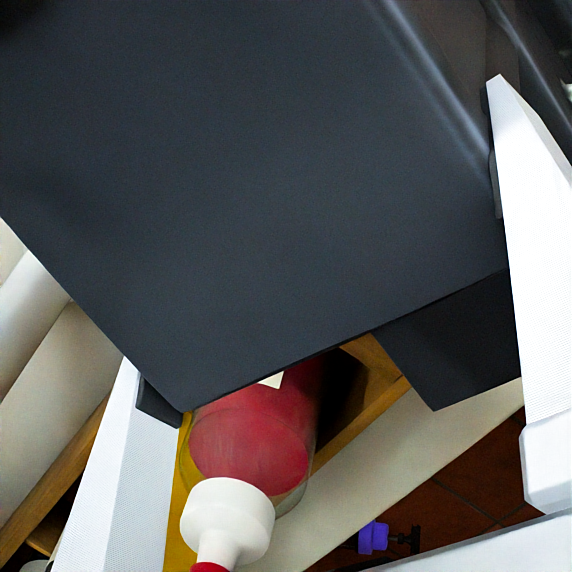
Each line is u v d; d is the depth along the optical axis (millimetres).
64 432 525
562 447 112
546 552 98
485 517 1665
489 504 1643
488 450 1570
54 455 538
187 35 150
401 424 474
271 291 177
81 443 472
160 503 194
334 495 514
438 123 150
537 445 115
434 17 177
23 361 399
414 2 169
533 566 98
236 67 152
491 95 161
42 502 487
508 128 153
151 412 201
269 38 147
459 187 156
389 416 473
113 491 188
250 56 150
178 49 152
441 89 148
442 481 1631
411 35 145
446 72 150
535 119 159
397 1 144
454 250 163
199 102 157
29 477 555
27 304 407
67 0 150
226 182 165
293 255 171
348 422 415
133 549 184
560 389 119
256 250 172
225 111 157
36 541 519
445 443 477
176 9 148
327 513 523
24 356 399
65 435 526
